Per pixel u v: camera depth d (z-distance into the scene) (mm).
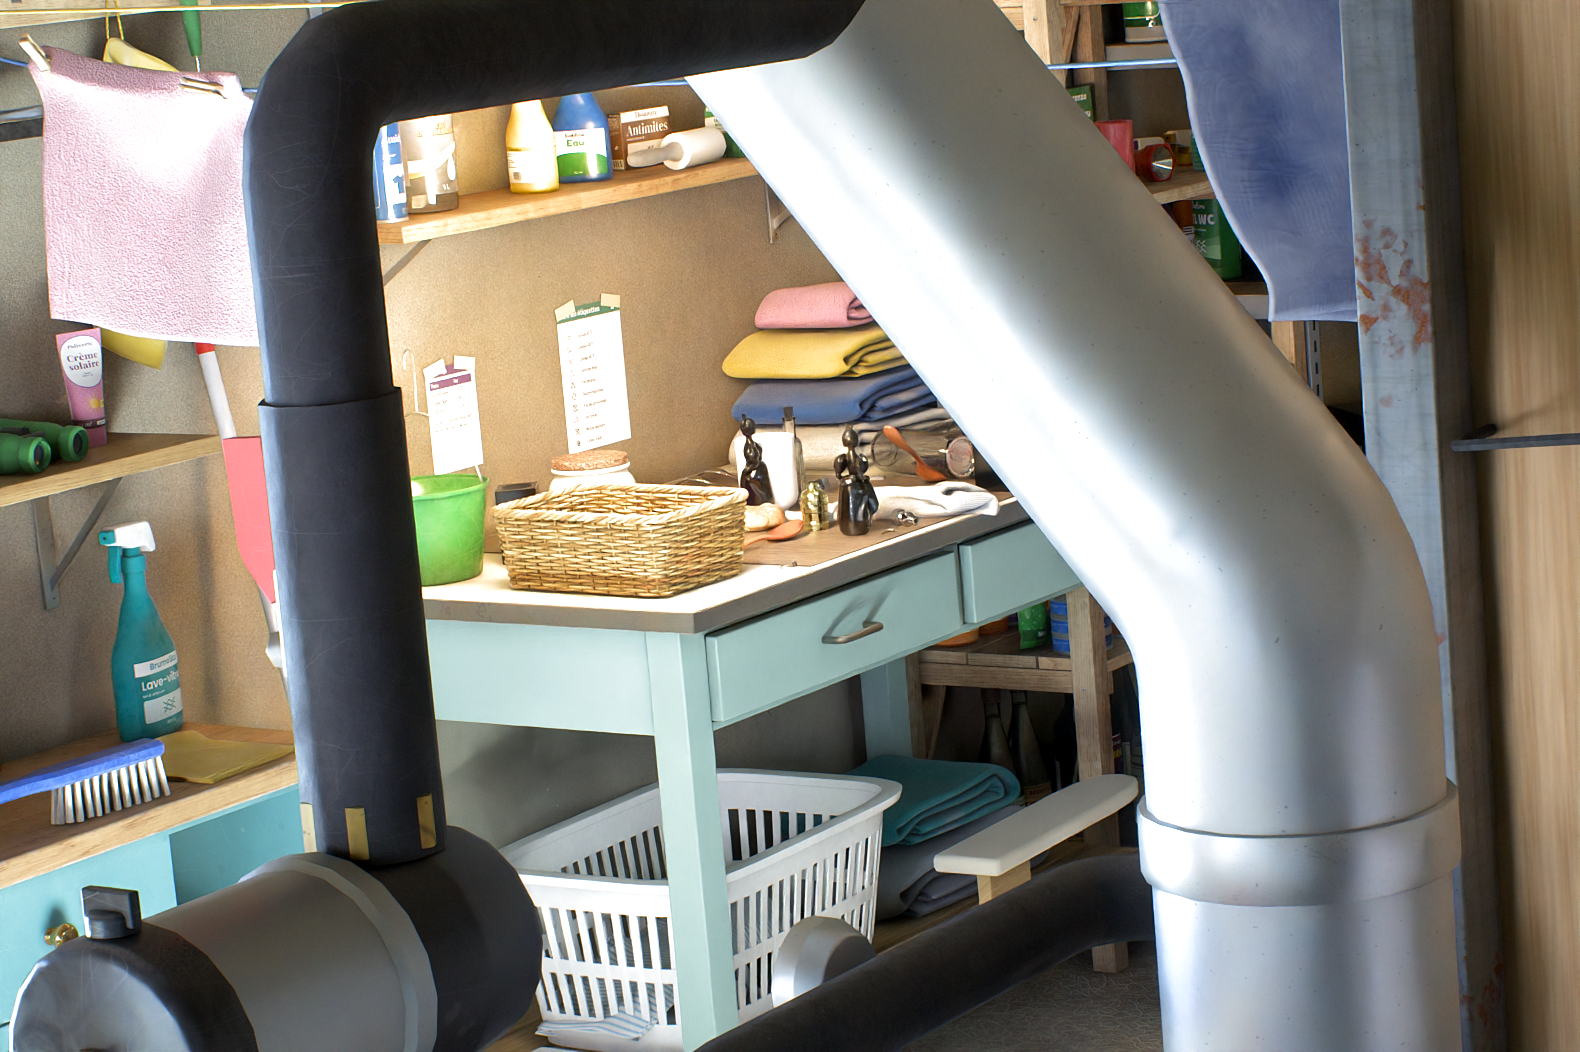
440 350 5313
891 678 6102
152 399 4857
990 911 1848
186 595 4917
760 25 1472
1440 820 1620
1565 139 1856
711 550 4876
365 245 1289
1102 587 1634
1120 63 3324
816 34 1507
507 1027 1346
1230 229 6829
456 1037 1315
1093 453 1611
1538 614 1912
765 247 5939
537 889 5098
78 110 4058
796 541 5138
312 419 1286
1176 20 2977
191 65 4896
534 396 5485
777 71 1665
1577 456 1884
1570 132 1854
